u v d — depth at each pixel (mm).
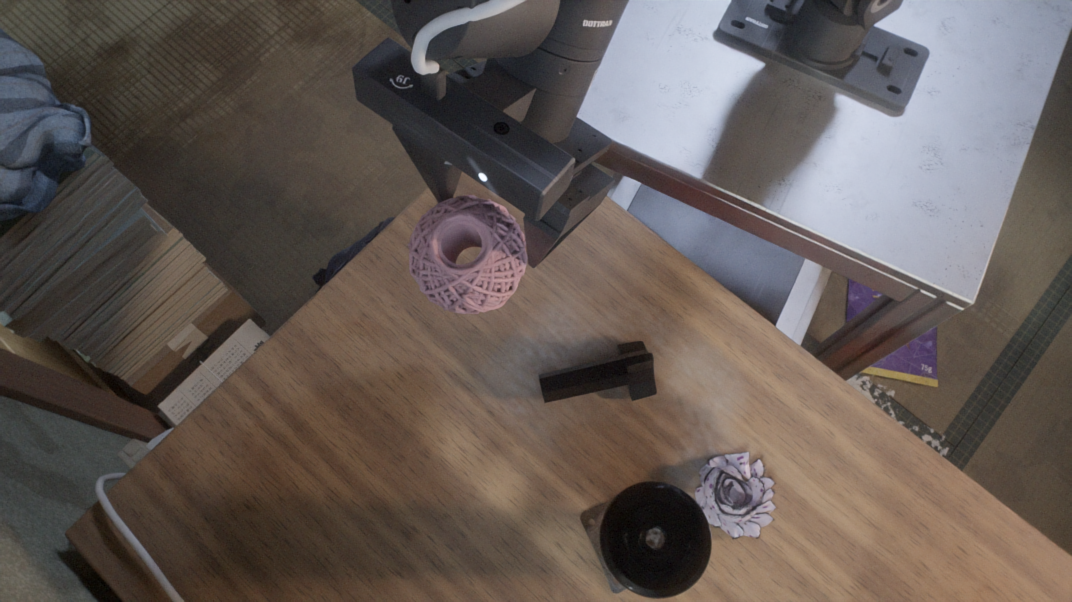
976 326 1410
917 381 1369
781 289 1164
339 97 1572
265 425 624
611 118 697
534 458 615
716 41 725
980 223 662
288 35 1623
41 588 542
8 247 843
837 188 673
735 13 723
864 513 601
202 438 620
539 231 456
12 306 895
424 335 649
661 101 703
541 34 372
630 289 663
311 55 1606
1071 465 1326
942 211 666
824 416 627
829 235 658
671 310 657
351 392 633
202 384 1218
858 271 684
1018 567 588
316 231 1472
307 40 1619
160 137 1540
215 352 1236
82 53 1607
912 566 588
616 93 706
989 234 659
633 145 687
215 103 1567
